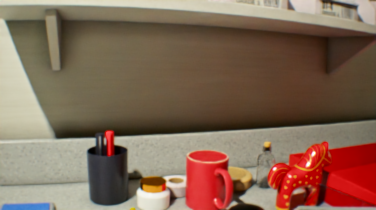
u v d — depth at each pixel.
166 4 0.522
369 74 0.996
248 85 0.843
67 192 0.633
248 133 0.813
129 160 0.721
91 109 0.719
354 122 0.944
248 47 0.828
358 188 0.527
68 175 0.679
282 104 0.888
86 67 0.703
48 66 0.674
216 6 0.551
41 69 0.670
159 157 0.743
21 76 0.657
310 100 0.920
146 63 0.747
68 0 0.470
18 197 0.586
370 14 0.729
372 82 1.006
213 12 0.551
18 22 0.639
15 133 0.668
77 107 0.708
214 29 0.790
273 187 0.566
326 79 0.931
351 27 0.662
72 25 0.679
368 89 1.003
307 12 0.670
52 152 0.661
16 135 0.669
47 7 0.482
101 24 0.700
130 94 0.744
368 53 0.982
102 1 0.488
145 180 0.596
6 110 0.655
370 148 0.824
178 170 0.764
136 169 0.729
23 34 0.646
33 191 0.622
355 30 0.669
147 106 0.762
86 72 0.704
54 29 0.536
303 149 0.883
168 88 0.773
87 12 0.556
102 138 0.596
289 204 0.568
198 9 0.541
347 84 0.965
